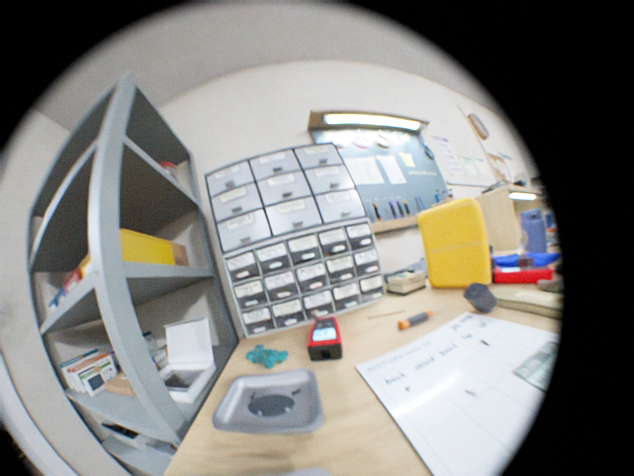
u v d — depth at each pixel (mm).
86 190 166
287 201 329
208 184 337
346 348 199
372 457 51
